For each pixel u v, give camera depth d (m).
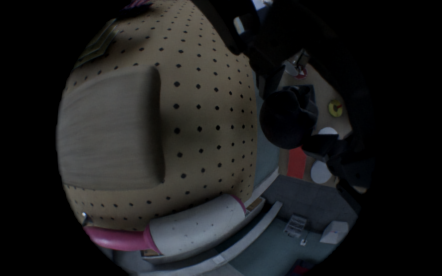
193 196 0.101
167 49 0.062
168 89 0.075
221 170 0.124
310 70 0.145
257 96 0.194
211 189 0.117
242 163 0.150
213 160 0.114
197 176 0.103
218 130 0.115
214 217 0.068
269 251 0.405
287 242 0.420
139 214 0.058
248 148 0.155
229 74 0.117
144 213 0.062
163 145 0.079
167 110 0.078
